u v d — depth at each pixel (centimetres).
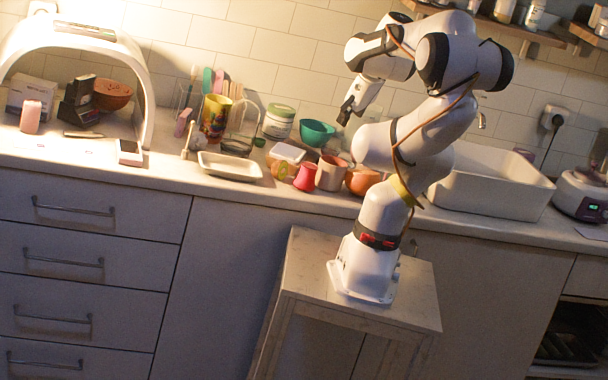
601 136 341.1
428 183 229.9
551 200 317.7
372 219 231.8
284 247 263.5
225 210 254.1
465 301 287.4
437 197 279.4
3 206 237.7
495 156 310.4
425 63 199.6
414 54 219.6
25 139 242.0
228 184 252.2
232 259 261.0
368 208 232.3
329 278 235.1
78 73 283.7
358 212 263.5
